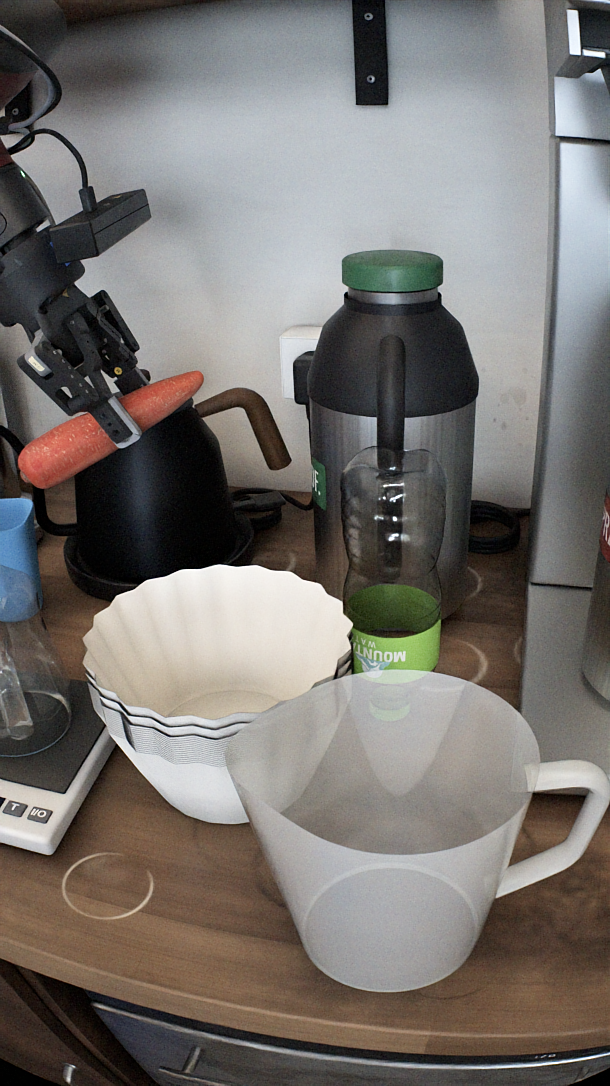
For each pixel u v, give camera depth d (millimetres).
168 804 512
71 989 517
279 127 759
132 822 496
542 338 795
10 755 517
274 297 840
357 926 419
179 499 715
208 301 858
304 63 723
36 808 474
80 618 710
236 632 561
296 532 843
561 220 543
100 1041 551
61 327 576
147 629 537
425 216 768
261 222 807
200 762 434
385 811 503
